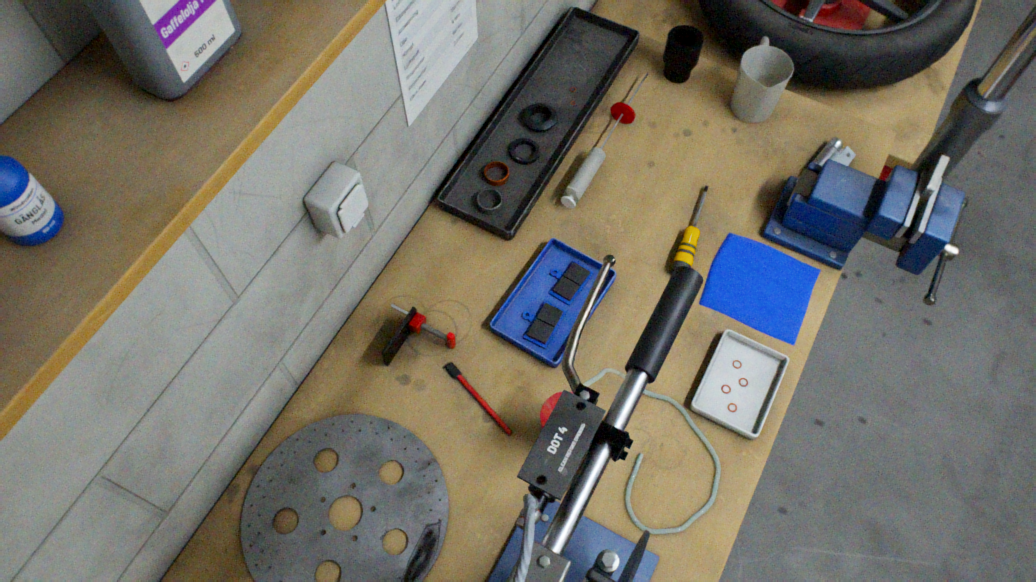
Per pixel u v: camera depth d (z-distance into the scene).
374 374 1.267
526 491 1.182
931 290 1.259
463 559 1.135
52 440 0.792
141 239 0.544
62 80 0.610
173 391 0.948
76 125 0.589
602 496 1.180
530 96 1.537
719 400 1.249
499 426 1.229
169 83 0.581
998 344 2.294
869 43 1.558
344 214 1.037
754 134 1.505
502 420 1.234
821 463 2.123
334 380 1.261
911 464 2.124
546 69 1.570
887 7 1.673
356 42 0.981
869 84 1.616
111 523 0.950
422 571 1.123
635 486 1.188
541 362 1.280
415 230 1.395
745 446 1.219
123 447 0.906
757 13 1.595
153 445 0.959
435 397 1.250
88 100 0.601
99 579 0.979
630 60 1.590
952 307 2.349
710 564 1.137
